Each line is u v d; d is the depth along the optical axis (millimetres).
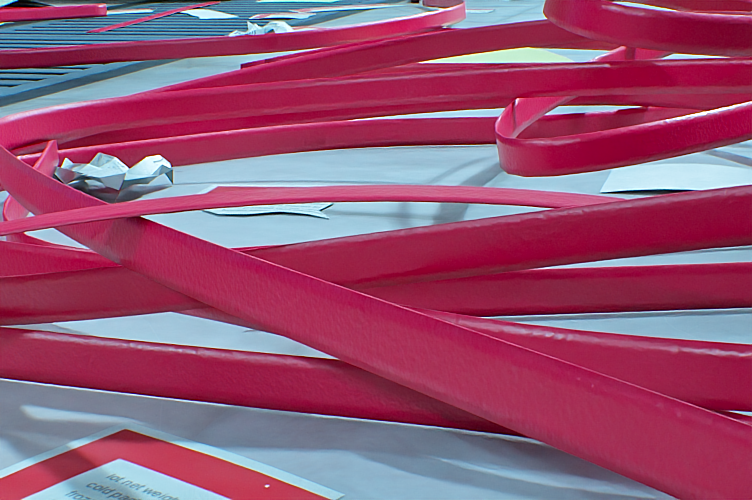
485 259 259
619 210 248
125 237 274
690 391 229
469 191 261
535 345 240
